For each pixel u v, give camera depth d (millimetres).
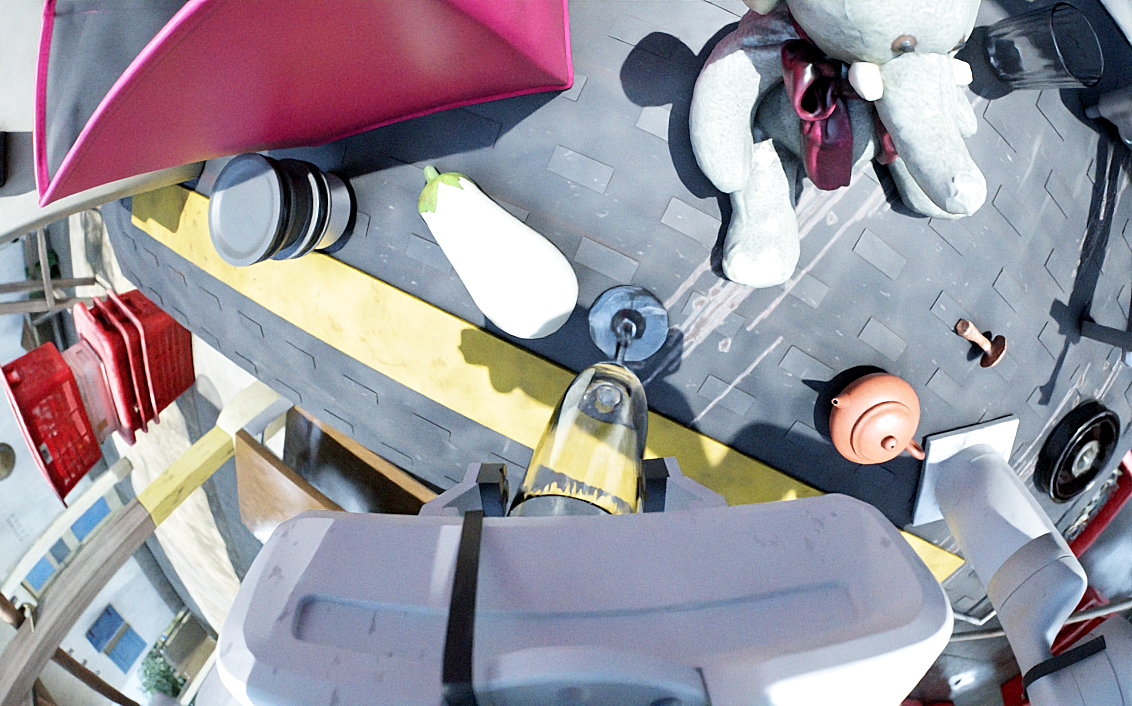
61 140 83
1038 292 277
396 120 304
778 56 174
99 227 1272
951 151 124
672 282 348
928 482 382
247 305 428
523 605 94
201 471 1028
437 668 75
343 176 339
